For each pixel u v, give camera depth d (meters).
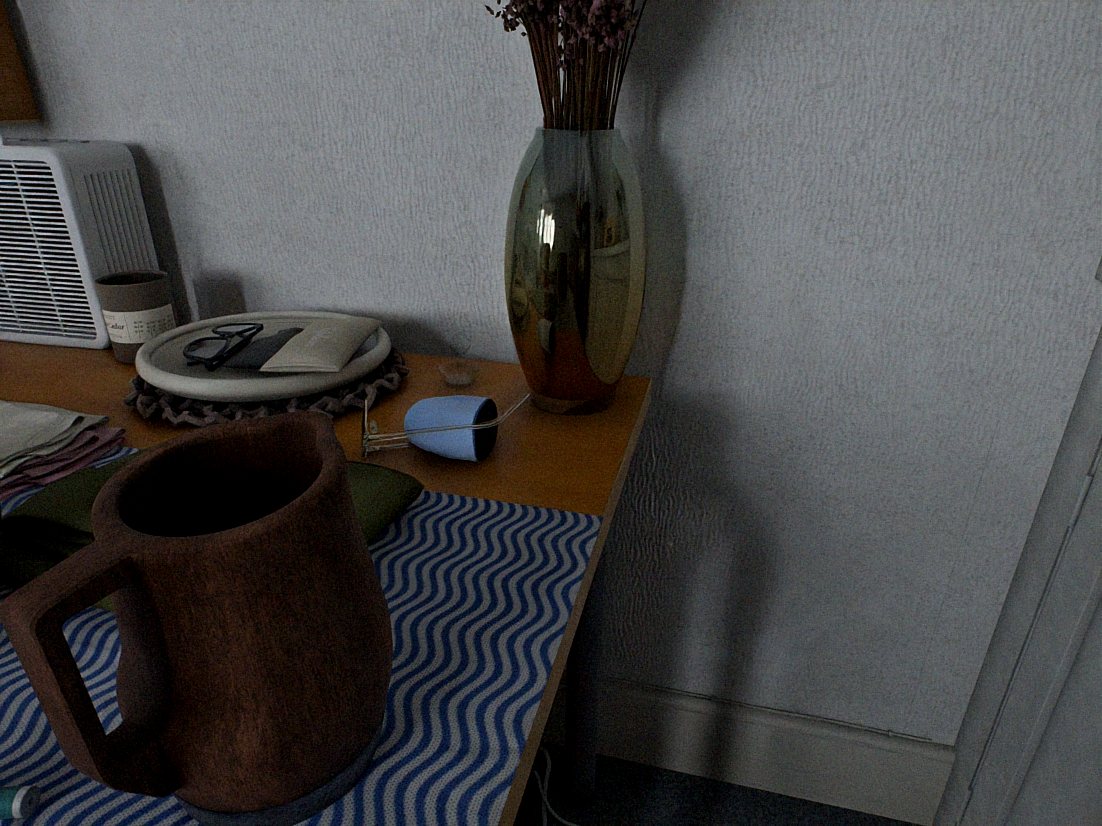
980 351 0.831
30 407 0.734
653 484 1.012
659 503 1.022
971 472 0.892
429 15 0.826
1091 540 0.759
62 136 1.014
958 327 0.826
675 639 1.118
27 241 0.956
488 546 0.565
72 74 0.970
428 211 0.926
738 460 0.964
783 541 0.998
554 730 1.245
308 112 0.910
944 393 0.860
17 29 0.962
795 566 1.010
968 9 0.702
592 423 0.777
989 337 0.822
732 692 1.134
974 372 0.842
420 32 0.837
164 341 0.864
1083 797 0.739
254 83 0.912
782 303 0.863
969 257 0.793
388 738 0.398
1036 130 0.729
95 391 0.842
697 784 1.190
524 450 0.718
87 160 0.900
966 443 0.879
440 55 0.842
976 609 0.969
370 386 0.805
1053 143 0.730
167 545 0.276
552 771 1.209
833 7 0.728
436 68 0.849
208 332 0.922
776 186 0.811
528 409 0.809
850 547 0.977
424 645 0.464
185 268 1.055
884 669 1.045
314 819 0.354
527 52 0.817
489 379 0.891
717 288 0.875
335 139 0.916
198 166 0.980
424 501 0.626
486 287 0.950
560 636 0.473
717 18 0.757
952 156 0.757
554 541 0.573
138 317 0.900
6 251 0.970
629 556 1.074
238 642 0.295
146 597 0.284
